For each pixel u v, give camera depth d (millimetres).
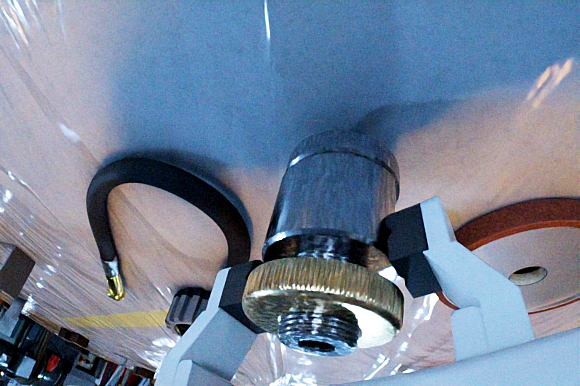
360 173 94
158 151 151
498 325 51
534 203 124
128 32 107
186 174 149
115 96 130
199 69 114
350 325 79
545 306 170
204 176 157
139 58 114
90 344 829
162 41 108
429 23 86
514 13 77
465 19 83
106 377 2641
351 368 371
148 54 113
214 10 97
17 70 127
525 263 143
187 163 153
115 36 108
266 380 538
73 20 105
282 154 137
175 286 274
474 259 64
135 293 319
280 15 95
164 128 139
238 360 103
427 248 74
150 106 131
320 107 117
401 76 101
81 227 233
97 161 166
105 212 198
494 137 109
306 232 84
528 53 84
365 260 89
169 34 105
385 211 91
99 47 113
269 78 112
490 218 135
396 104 109
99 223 197
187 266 237
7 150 179
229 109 125
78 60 119
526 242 132
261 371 481
